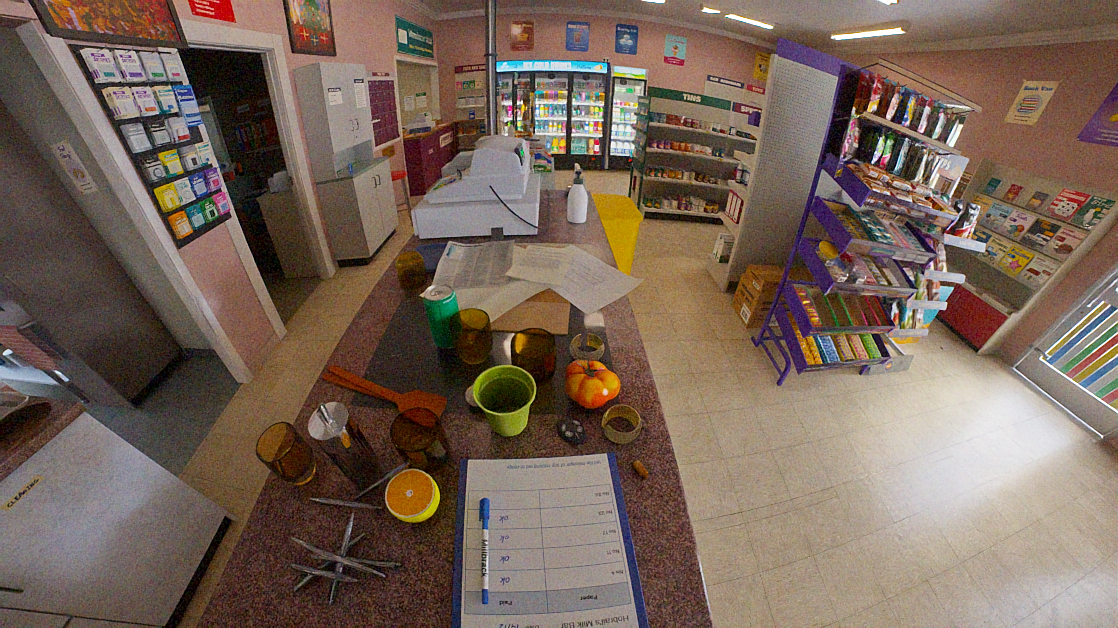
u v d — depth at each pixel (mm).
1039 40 1332
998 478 1130
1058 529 839
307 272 2793
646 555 377
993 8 1322
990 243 1998
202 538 820
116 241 1176
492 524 405
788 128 1865
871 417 1621
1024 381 1755
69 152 833
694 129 3341
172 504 733
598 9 4402
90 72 613
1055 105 1362
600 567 361
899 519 1087
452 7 4006
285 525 352
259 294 1823
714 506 1309
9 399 444
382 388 573
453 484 454
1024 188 1694
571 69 4693
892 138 1141
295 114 1916
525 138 3454
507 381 543
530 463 486
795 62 1566
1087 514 851
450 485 452
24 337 816
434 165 4922
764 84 5183
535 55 4997
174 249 1118
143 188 912
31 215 795
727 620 901
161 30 810
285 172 2191
